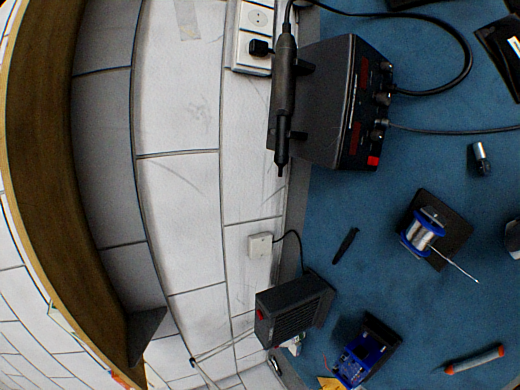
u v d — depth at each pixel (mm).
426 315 236
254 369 979
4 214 179
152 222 411
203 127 382
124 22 181
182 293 536
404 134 234
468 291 171
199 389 819
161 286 494
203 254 517
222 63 337
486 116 110
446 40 106
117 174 328
